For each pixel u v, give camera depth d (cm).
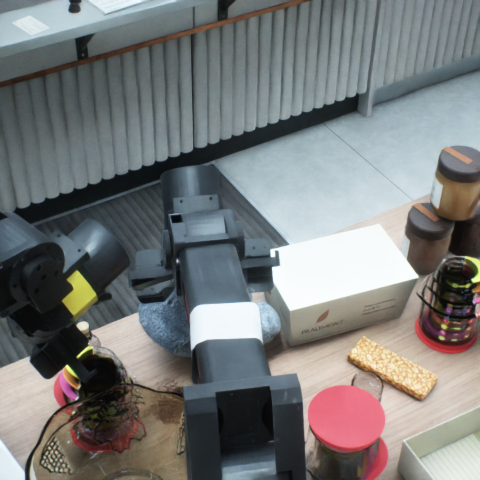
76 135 255.8
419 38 309.6
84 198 277.1
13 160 249.7
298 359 127.8
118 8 223.5
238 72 274.3
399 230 148.8
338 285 126.5
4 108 238.8
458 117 317.7
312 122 311.2
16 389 123.0
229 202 280.7
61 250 81.3
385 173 293.0
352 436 103.4
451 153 133.4
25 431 117.9
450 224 135.8
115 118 259.9
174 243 82.1
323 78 294.7
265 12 266.3
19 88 237.6
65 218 273.8
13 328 91.8
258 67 278.9
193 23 255.8
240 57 271.2
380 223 150.1
